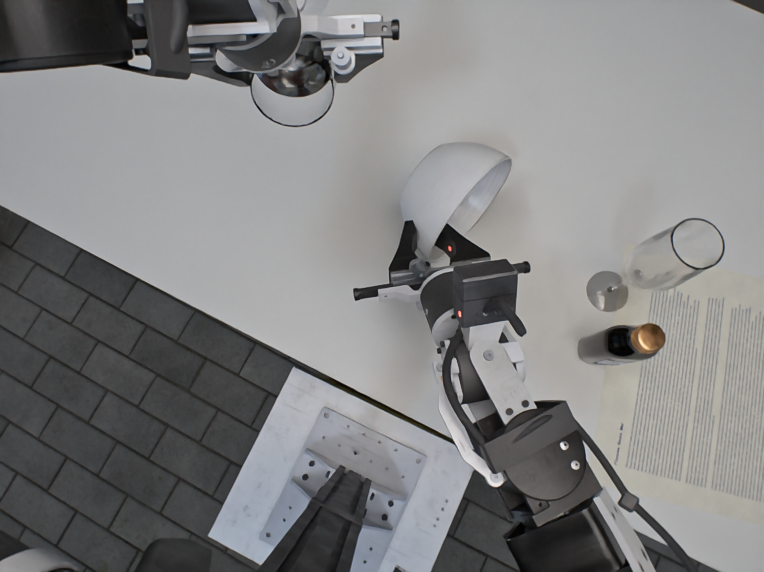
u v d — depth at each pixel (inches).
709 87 29.51
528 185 28.00
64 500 50.11
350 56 12.81
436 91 29.40
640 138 28.69
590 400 25.25
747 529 23.77
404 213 22.17
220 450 51.32
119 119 29.02
